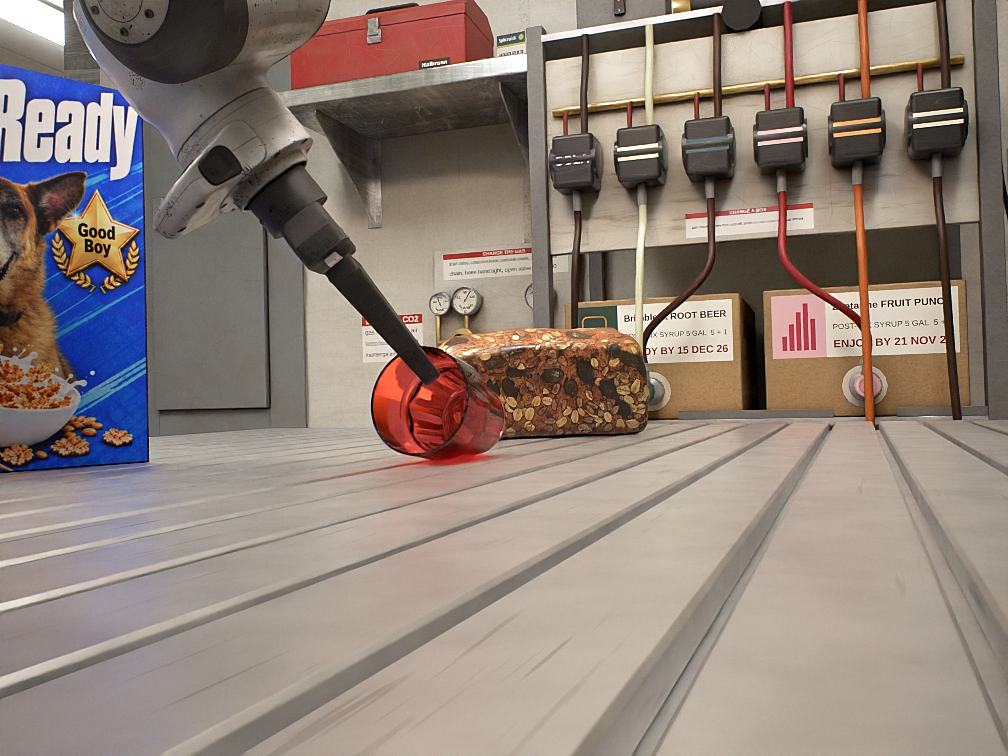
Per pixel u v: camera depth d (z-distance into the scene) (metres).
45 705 0.149
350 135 2.070
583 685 0.152
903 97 1.382
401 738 0.131
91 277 0.726
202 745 0.133
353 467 0.643
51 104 0.708
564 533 0.317
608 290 1.988
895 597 0.209
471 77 1.778
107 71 0.636
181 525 0.367
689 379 1.486
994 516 0.331
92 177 0.729
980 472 0.493
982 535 0.291
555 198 1.565
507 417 0.976
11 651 0.183
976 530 0.301
